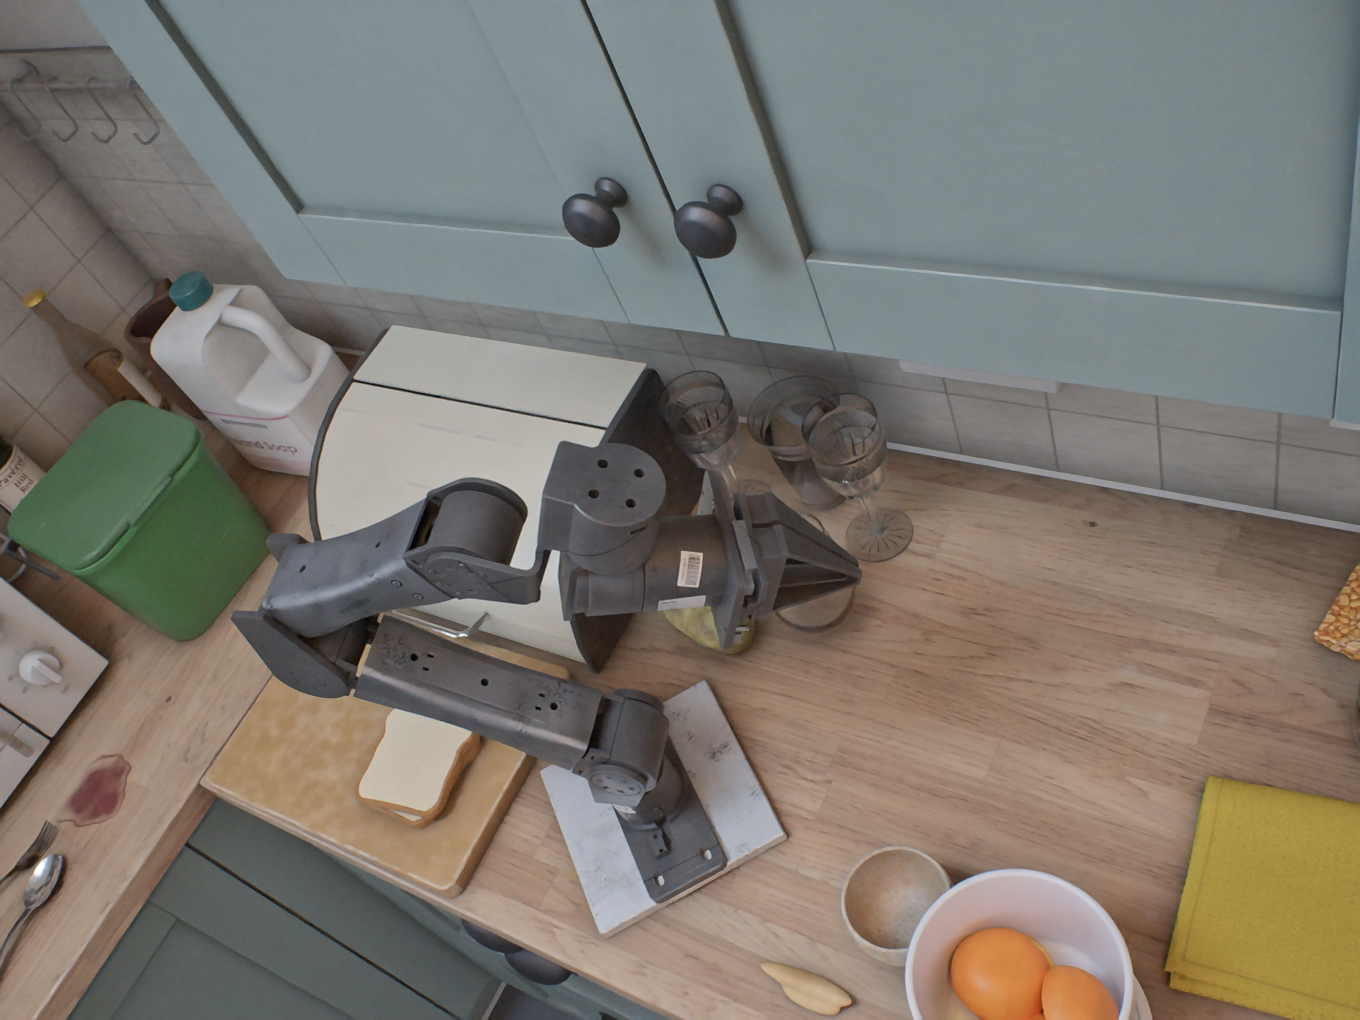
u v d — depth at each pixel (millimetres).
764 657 1219
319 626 926
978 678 1127
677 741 1179
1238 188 502
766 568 817
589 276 759
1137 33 468
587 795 1177
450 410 1320
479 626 1301
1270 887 925
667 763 1104
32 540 1404
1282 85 457
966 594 1184
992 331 630
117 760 1437
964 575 1197
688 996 1043
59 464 1478
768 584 831
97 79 1419
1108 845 999
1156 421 1099
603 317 789
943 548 1223
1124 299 570
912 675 1152
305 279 938
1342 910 898
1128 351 596
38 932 1324
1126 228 546
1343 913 896
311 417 1535
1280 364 557
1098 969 931
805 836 1093
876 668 1169
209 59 773
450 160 742
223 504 1481
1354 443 1007
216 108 800
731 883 1091
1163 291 558
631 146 644
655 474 753
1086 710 1074
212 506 1468
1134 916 960
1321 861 920
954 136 550
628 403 1225
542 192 725
